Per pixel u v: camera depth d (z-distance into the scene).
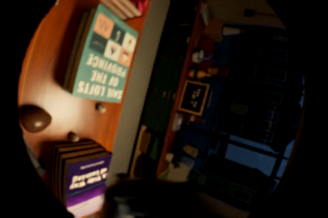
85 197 0.327
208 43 1.718
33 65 0.256
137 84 1.685
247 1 1.845
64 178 0.288
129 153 1.868
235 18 1.938
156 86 1.753
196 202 0.066
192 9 1.613
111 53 0.348
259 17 1.744
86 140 0.430
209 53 1.700
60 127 0.346
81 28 0.323
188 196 0.071
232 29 1.682
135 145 1.893
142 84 1.770
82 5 0.314
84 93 0.309
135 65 1.576
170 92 1.634
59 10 0.268
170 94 1.631
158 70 1.766
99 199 0.376
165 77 1.697
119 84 0.398
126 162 1.853
